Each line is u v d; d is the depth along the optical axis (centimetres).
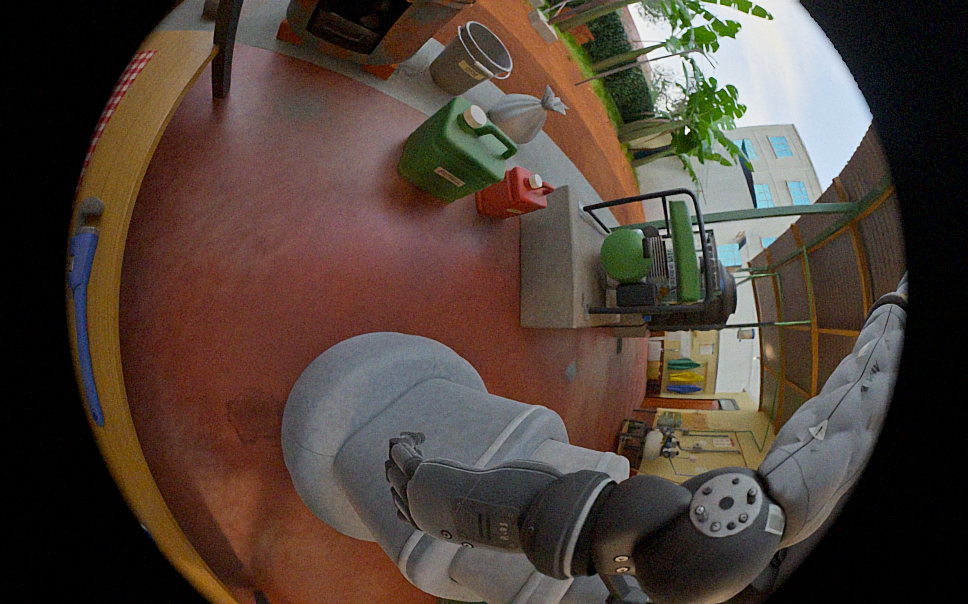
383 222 62.0
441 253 76.6
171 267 21.7
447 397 40.2
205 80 18.0
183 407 19.8
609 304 111.9
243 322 34.8
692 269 70.7
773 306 236.8
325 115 47.5
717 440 234.3
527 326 102.4
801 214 65.9
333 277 51.5
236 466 25.6
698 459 209.9
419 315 69.2
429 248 73.2
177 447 14.9
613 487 8.5
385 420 37.4
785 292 190.0
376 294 59.7
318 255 48.8
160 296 19.2
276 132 38.3
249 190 35.5
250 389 33.7
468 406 36.5
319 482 28.1
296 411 32.7
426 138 55.2
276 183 40.3
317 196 48.3
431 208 74.4
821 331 92.7
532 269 103.4
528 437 27.7
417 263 69.8
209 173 27.1
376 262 60.2
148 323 16.0
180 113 15.8
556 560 5.9
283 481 33.2
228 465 24.1
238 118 29.7
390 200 63.7
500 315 96.3
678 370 499.8
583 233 101.7
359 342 48.0
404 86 66.3
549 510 7.8
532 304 101.6
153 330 17.0
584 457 25.2
